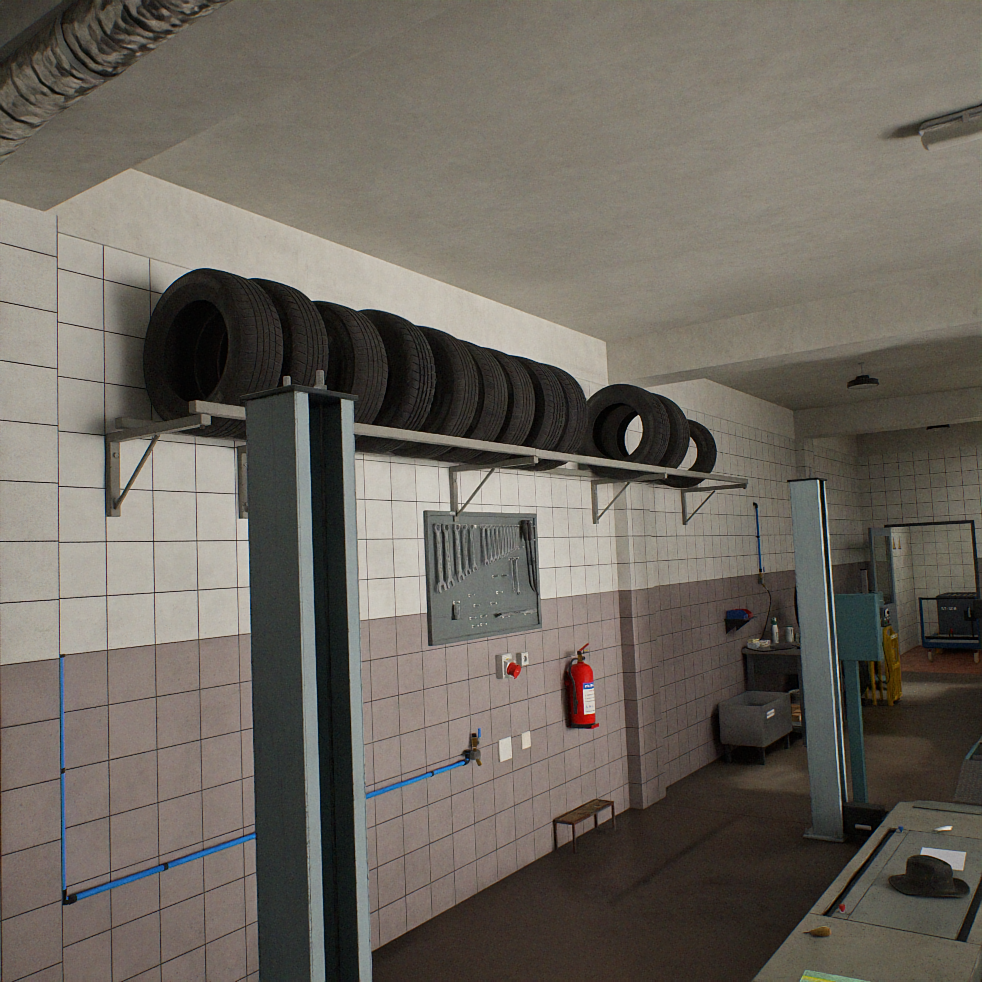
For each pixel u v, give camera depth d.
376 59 2.815
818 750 5.646
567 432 4.951
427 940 4.342
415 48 2.764
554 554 5.892
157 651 3.439
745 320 6.088
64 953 3.052
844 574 11.924
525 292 5.370
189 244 3.696
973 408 9.421
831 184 3.948
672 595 7.365
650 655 6.701
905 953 3.568
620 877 5.076
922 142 3.398
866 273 5.277
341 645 2.253
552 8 2.591
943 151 3.656
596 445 6.312
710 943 4.171
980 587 12.032
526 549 5.510
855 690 6.057
